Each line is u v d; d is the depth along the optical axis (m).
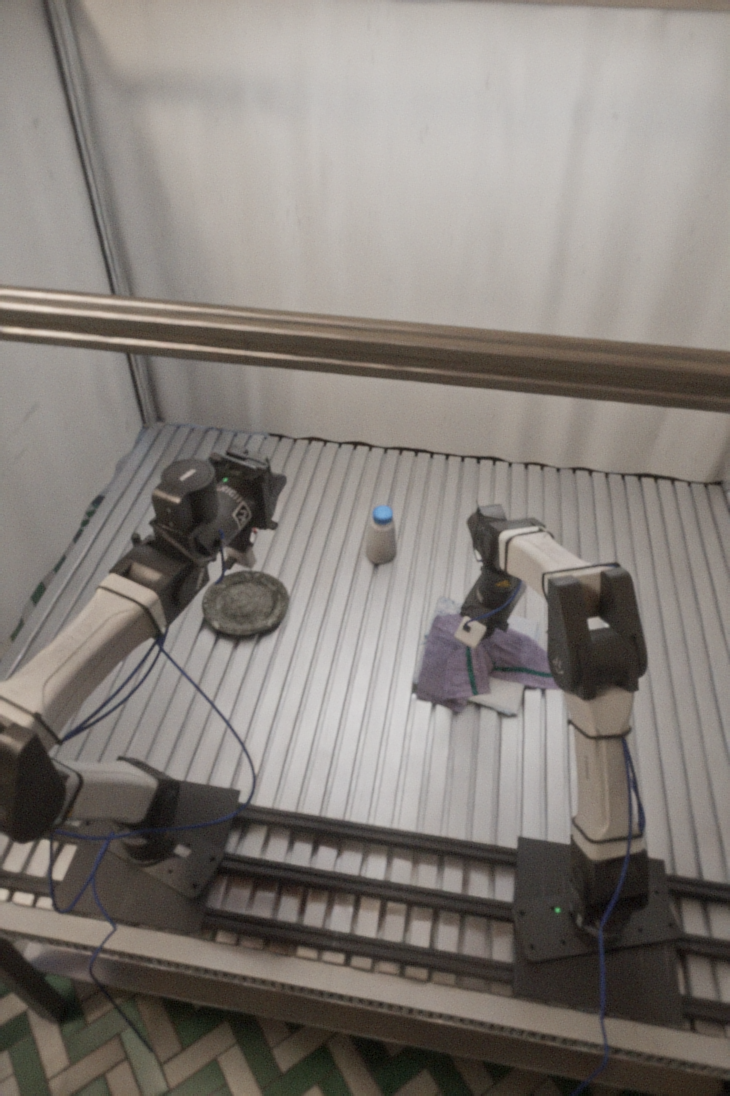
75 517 1.474
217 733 1.165
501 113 1.198
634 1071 1.324
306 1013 1.383
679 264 1.311
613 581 0.817
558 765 1.132
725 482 1.588
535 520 1.029
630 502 1.566
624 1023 0.894
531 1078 1.508
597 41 1.110
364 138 1.258
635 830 0.846
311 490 1.584
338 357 0.336
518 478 1.619
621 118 1.170
